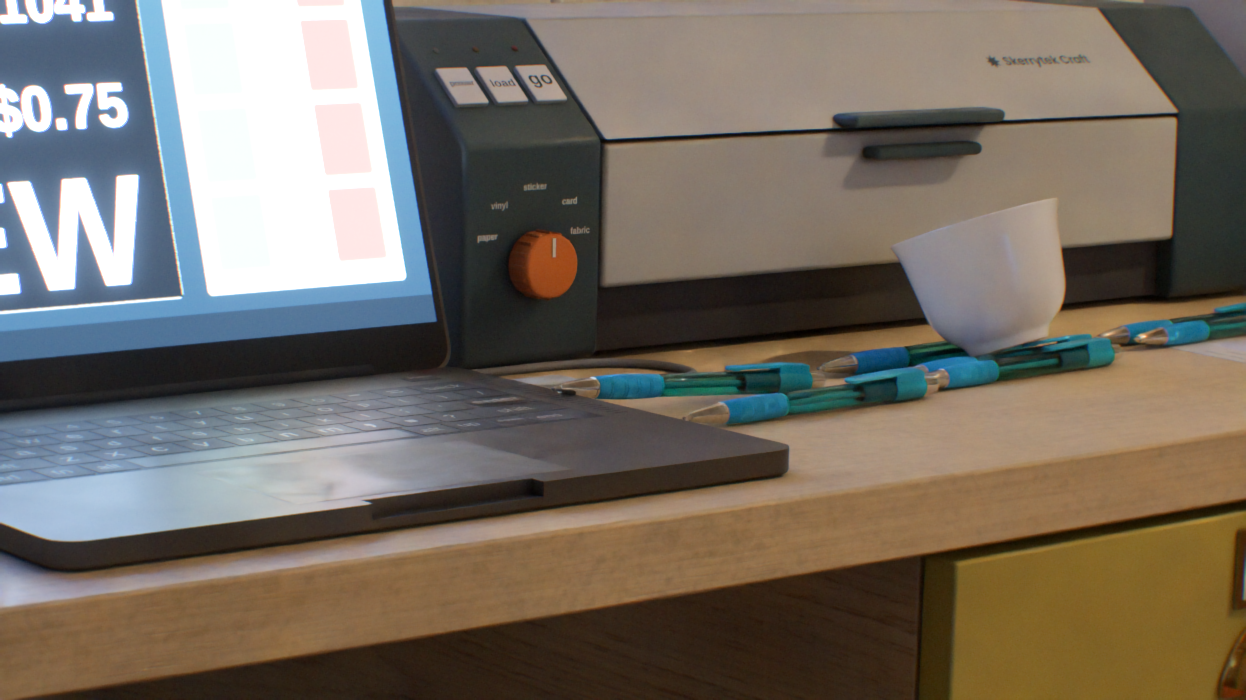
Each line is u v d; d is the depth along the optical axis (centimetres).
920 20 163.8
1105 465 129.1
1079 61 167.9
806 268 153.8
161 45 132.9
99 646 100.9
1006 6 170.8
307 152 136.3
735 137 150.1
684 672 137.4
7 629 98.7
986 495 125.0
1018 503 126.2
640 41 151.6
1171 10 176.2
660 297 149.9
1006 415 136.5
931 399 140.0
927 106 158.6
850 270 157.2
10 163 127.6
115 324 129.3
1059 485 127.5
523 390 133.5
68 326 127.9
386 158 138.8
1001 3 173.8
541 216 143.5
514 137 142.3
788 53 156.4
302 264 135.2
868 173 155.5
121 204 130.4
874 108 156.4
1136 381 146.0
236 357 132.5
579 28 150.2
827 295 156.5
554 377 136.9
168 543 105.5
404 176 139.2
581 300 145.5
